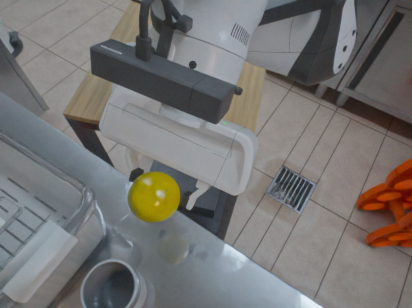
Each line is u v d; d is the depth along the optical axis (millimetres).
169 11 271
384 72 1433
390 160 1605
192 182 1236
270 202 1463
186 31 276
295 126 1709
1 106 629
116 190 536
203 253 482
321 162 1589
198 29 285
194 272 467
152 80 234
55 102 1760
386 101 1540
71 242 336
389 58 1370
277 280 463
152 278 461
